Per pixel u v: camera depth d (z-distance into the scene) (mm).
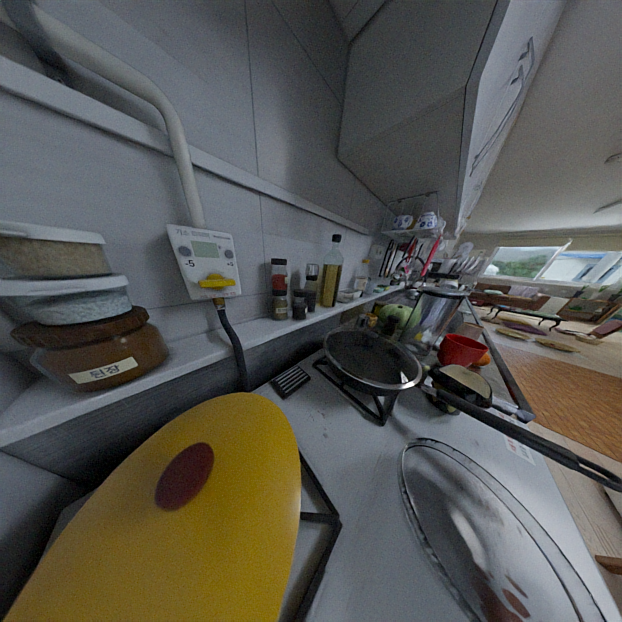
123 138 173
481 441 255
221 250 247
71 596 72
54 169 153
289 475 122
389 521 170
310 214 407
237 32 203
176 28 171
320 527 163
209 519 93
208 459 102
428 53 238
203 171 230
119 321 170
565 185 1785
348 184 468
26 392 171
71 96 142
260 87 240
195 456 102
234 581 79
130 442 221
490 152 679
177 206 225
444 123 282
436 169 415
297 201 353
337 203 465
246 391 327
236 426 146
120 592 73
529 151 1323
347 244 594
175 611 70
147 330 205
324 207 434
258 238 331
